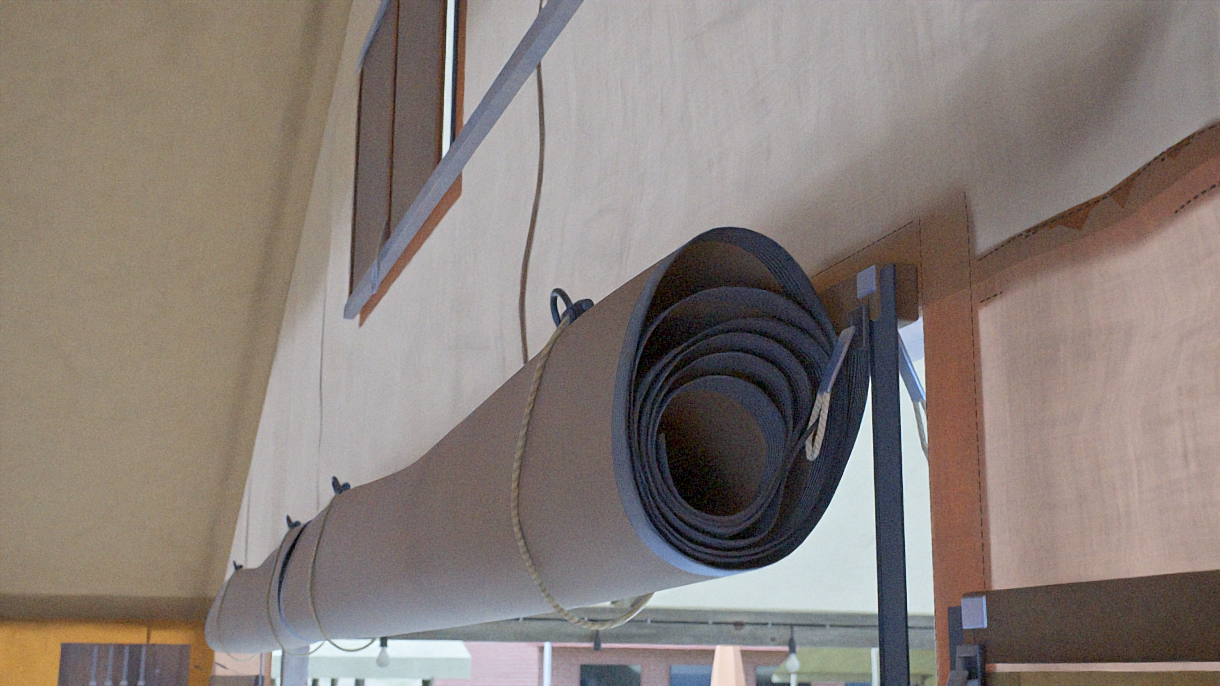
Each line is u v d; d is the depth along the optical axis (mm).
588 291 1130
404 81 1921
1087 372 551
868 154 724
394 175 1940
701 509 748
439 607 1071
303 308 3011
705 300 671
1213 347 476
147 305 3239
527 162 1368
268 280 3238
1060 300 566
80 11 2543
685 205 965
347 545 1382
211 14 2594
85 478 3800
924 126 671
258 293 3270
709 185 929
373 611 1289
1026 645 532
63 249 3044
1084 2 573
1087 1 572
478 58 1606
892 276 649
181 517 4039
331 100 2812
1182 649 456
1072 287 562
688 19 955
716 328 649
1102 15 567
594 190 1159
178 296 3232
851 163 739
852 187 734
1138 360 528
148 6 2559
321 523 1631
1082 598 504
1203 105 479
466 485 951
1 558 4101
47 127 2754
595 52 1186
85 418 3576
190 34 2625
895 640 622
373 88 2176
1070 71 582
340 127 2565
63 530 4007
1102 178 544
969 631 568
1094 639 496
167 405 3581
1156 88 504
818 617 5121
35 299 3167
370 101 2195
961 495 623
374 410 2030
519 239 1336
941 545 634
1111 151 537
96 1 2531
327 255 2779
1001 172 612
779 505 636
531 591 859
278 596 1819
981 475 609
